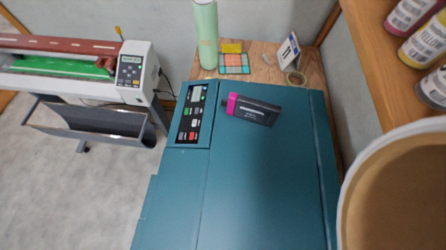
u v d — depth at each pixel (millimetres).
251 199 388
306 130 461
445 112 230
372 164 75
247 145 443
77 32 1161
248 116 453
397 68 265
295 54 775
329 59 838
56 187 1487
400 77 257
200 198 389
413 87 249
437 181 77
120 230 1347
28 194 1462
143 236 384
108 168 1558
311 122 472
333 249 345
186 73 1380
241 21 949
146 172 1542
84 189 1480
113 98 862
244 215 374
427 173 75
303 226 364
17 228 1351
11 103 1867
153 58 859
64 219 1380
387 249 82
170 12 959
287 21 914
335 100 756
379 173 78
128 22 1047
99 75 877
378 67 266
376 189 83
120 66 787
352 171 88
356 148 604
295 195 391
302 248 347
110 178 1520
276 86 525
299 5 837
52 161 1587
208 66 846
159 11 962
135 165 1569
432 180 77
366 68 279
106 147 1644
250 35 1016
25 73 888
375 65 268
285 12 875
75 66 906
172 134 492
